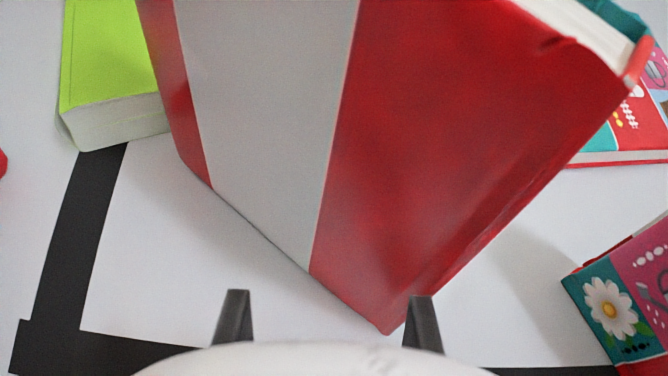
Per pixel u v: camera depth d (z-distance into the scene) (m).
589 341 0.262
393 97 0.112
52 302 0.238
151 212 0.270
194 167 0.268
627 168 0.328
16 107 0.292
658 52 0.359
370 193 0.151
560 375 0.251
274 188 0.203
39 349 0.226
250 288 0.256
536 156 0.097
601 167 0.324
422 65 0.098
